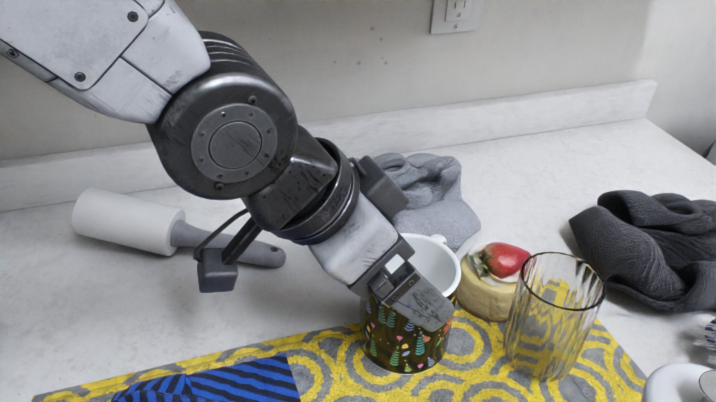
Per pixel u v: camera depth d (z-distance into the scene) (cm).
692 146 98.4
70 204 65.5
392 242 34.6
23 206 64.3
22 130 61.0
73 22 21.2
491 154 77.2
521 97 78.4
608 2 74.4
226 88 25.1
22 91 58.6
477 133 78.7
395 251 35.3
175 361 48.3
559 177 73.1
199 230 57.6
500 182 71.7
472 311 52.6
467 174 73.0
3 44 20.7
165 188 68.6
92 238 60.8
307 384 46.4
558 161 76.2
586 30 76.1
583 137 81.7
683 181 73.1
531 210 67.1
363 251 33.8
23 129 61.0
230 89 25.2
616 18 76.4
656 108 89.7
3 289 54.5
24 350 48.8
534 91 79.8
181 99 24.6
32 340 49.7
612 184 72.1
